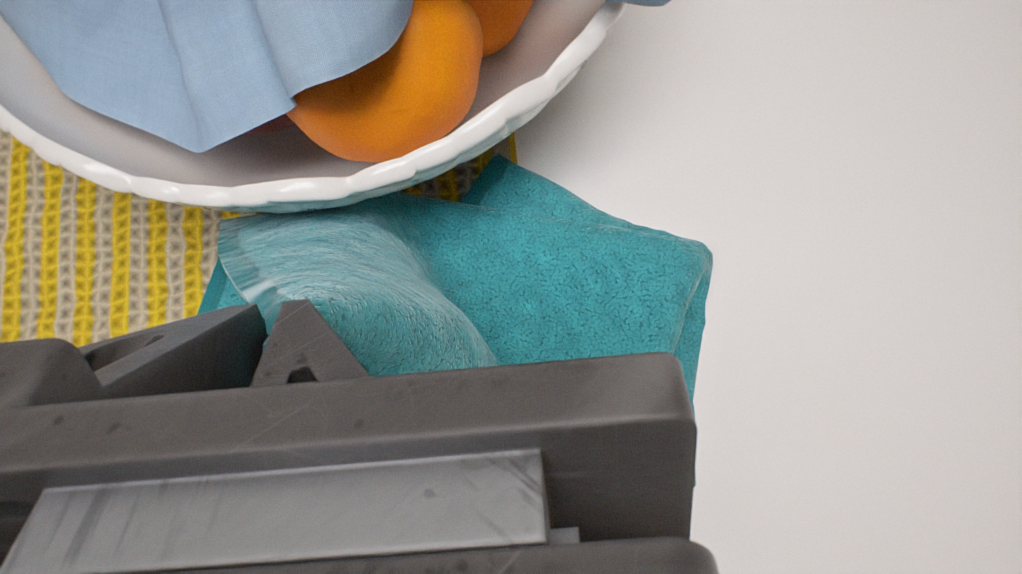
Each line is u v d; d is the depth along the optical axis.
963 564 0.237
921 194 0.265
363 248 0.196
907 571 0.238
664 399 0.058
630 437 0.058
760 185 0.270
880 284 0.259
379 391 0.062
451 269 0.250
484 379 0.062
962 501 0.241
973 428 0.246
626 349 0.238
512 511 0.055
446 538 0.054
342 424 0.060
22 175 0.287
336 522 0.056
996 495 0.241
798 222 0.266
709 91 0.279
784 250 0.264
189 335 0.098
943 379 0.250
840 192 0.267
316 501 0.057
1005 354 0.251
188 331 0.101
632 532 0.066
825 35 0.281
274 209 0.203
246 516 0.057
